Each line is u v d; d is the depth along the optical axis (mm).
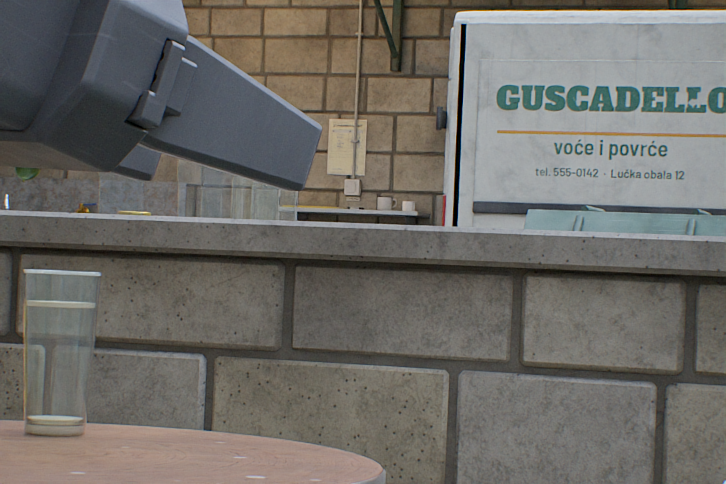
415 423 3031
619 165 6278
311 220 10656
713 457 2882
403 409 3038
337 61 10630
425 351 3031
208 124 515
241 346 3127
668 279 2915
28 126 489
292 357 3106
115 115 484
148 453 1615
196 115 513
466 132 6446
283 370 3103
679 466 2897
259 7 10793
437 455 3019
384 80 10545
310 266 3097
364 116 10575
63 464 1501
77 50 484
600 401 2939
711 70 6193
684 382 2908
